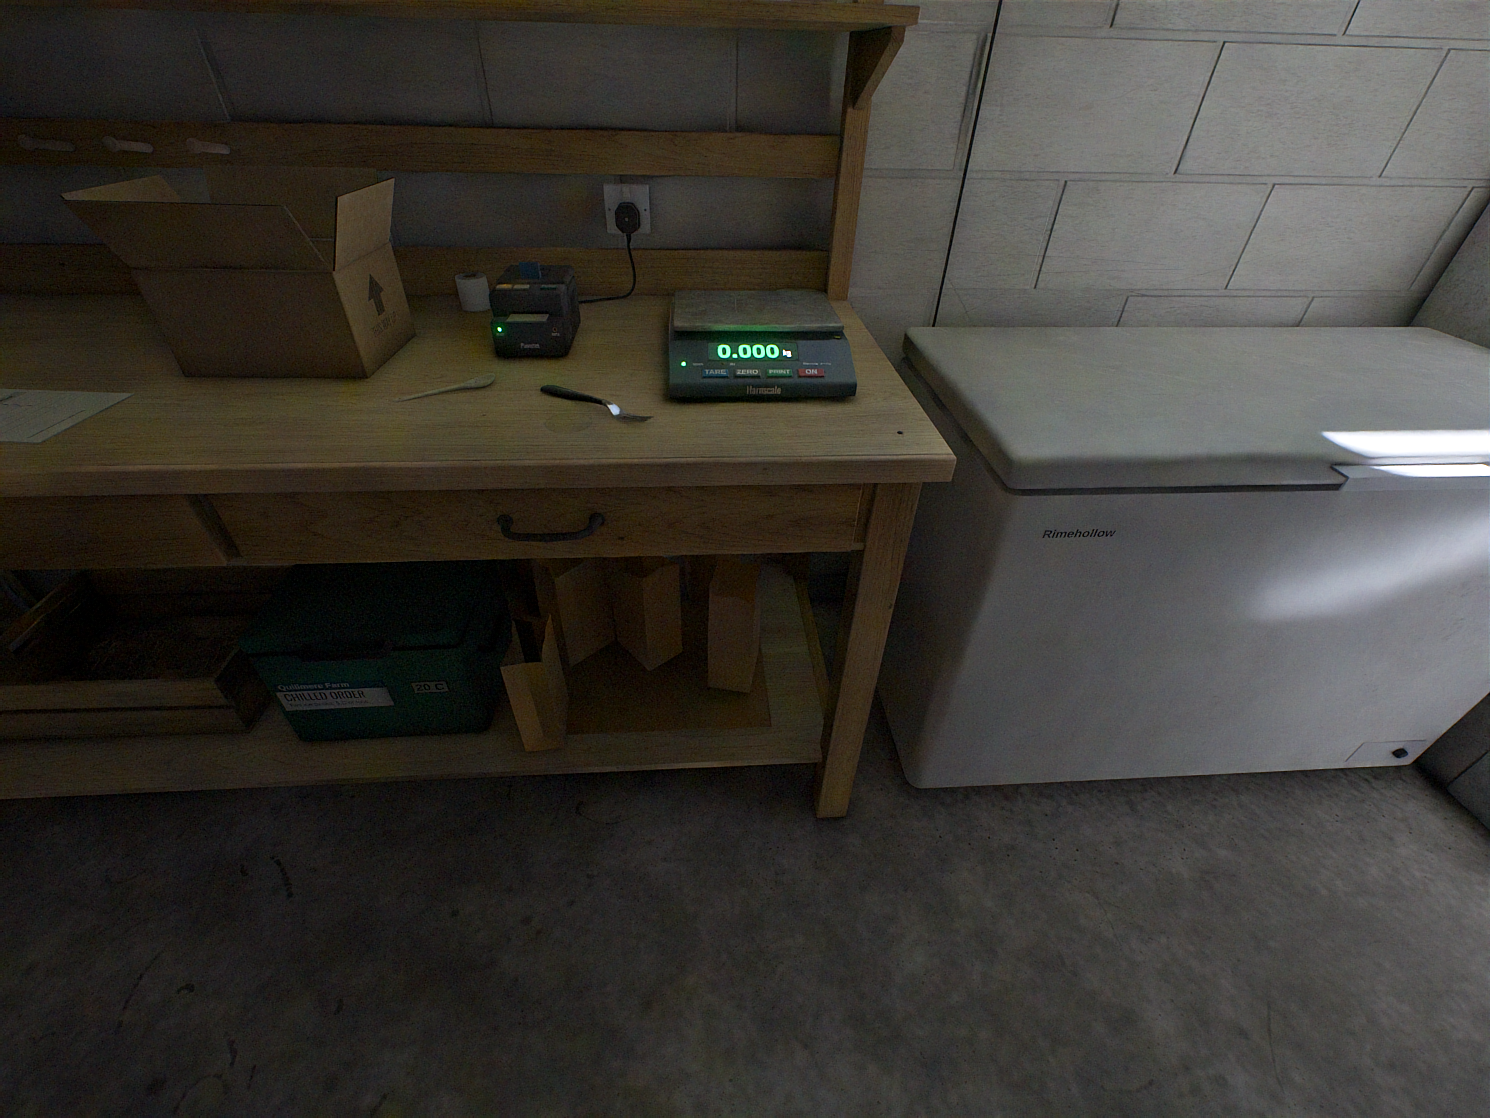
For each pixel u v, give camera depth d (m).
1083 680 1.206
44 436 0.794
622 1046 1.053
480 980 1.124
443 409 0.885
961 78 1.183
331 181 0.994
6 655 1.303
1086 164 1.282
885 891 1.261
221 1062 1.024
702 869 1.288
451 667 1.201
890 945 1.183
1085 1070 1.041
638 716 1.366
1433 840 1.372
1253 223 1.375
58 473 0.737
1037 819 1.390
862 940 1.189
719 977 1.135
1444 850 1.354
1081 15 1.138
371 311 0.970
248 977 1.120
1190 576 1.060
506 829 1.346
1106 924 1.221
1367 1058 1.062
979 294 1.428
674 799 1.409
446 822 1.355
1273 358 1.239
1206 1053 1.062
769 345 0.946
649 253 1.289
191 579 1.496
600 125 1.190
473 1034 1.061
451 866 1.281
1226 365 1.203
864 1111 0.994
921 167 1.266
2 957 1.136
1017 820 1.387
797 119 1.204
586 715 1.366
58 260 1.227
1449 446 0.952
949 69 1.173
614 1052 1.046
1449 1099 1.021
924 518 1.260
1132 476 0.925
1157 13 1.144
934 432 0.862
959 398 1.084
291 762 1.259
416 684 1.219
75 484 0.747
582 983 1.123
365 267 0.954
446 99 1.151
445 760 1.271
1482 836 1.381
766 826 1.364
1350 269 1.446
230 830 1.331
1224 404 1.058
